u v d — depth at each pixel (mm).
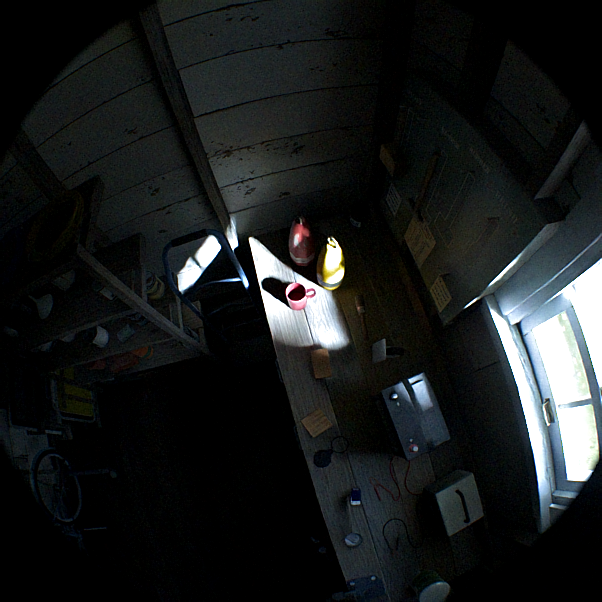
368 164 1292
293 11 563
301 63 763
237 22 562
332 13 586
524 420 653
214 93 789
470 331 998
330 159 1232
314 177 1313
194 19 506
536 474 572
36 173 646
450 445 1011
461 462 977
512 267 611
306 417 1075
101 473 1610
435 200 836
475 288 758
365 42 708
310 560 1498
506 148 510
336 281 1213
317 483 995
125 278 1069
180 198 1186
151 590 1300
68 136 671
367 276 1307
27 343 979
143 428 1901
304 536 1582
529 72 343
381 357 1104
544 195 446
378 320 1230
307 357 1186
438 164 745
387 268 1317
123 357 1691
